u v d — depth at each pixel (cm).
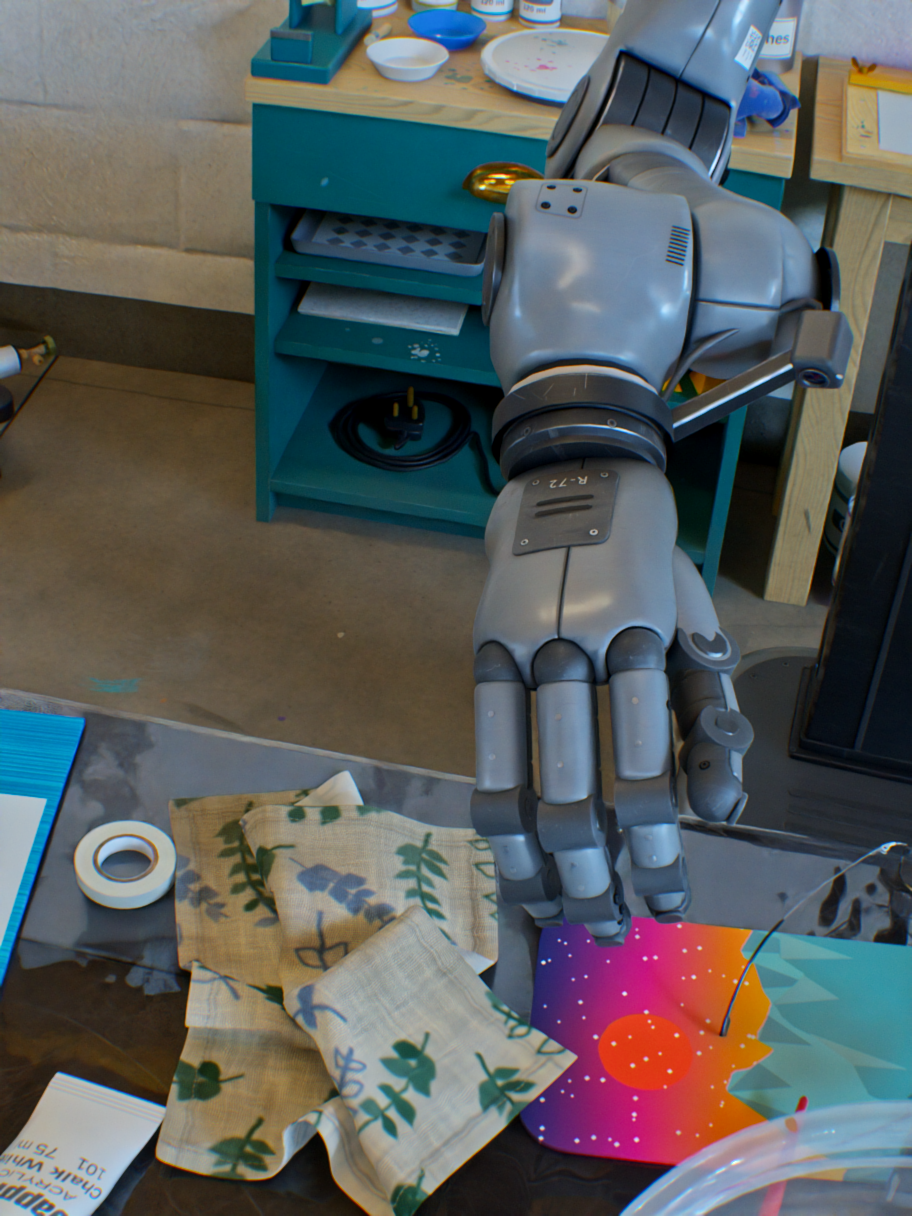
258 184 195.0
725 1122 70.8
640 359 63.0
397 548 224.8
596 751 55.1
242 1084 71.0
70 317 251.0
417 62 191.1
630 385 61.6
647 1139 70.0
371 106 185.3
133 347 252.2
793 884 82.1
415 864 80.4
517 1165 69.1
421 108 184.4
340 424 232.4
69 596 213.2
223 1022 71.3
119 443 239.0
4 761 83.9
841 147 181.9
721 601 220.9
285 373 221.5
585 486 60.3
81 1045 72.1
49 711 87.8
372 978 72.5
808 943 78.7
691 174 79.8
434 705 202.6
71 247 243.6
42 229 242.8
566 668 55.3
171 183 234.6
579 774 54.5
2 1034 72.1
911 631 151.9
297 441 229.9
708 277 64.4
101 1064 71.4
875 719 158.8
